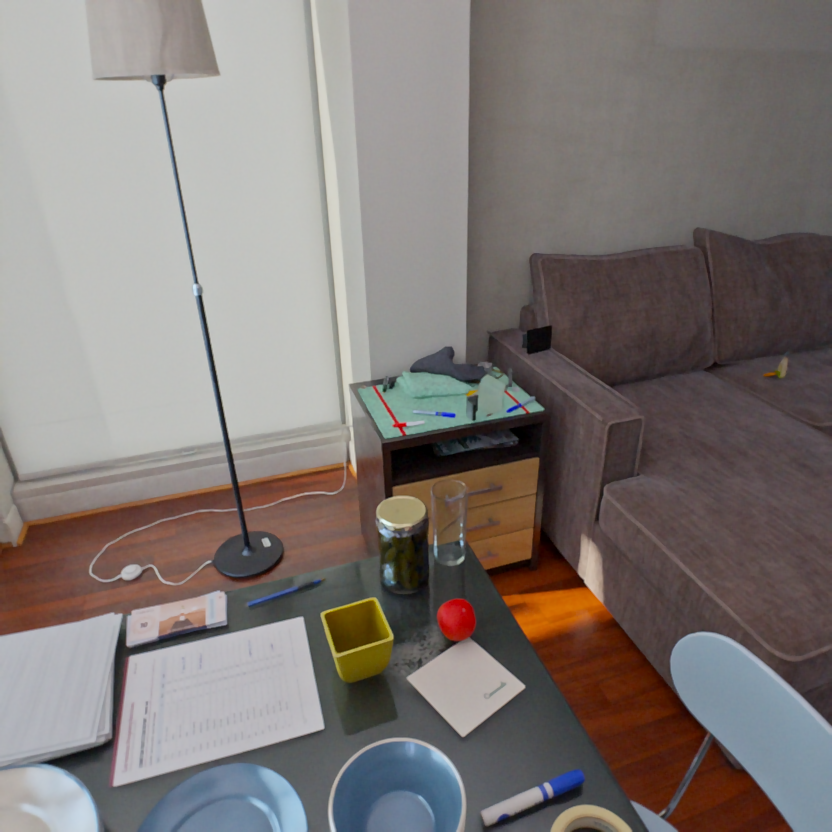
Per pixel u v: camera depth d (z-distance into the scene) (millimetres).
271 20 2093
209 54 1525
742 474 1836
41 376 2358
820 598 1388
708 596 1457
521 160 2265
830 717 1505
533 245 2434
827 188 2781
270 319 2551
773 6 2308
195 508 2595
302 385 2725
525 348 2299
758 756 838
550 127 2245
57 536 2441
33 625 2015
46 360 2339
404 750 716
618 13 2139
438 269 2085
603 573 1942
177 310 2416
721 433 2054
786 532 1579
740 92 2426
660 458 1951
